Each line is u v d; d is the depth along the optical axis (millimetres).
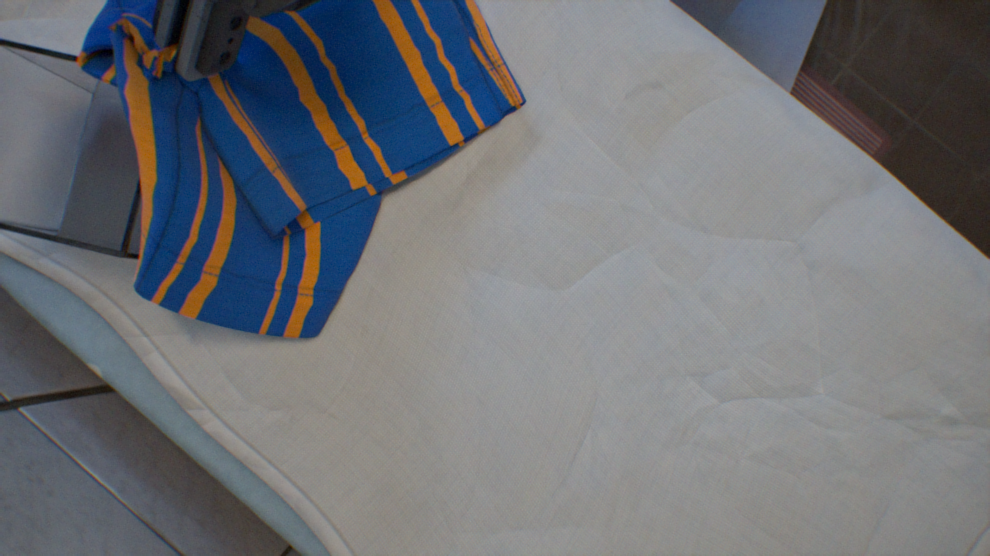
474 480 364
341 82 348
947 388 370
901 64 1292
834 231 368
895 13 1301
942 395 370
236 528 434
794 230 372
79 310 371
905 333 369
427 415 366
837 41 1294
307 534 362
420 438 365
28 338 447
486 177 378
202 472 465
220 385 365
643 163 378
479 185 377
